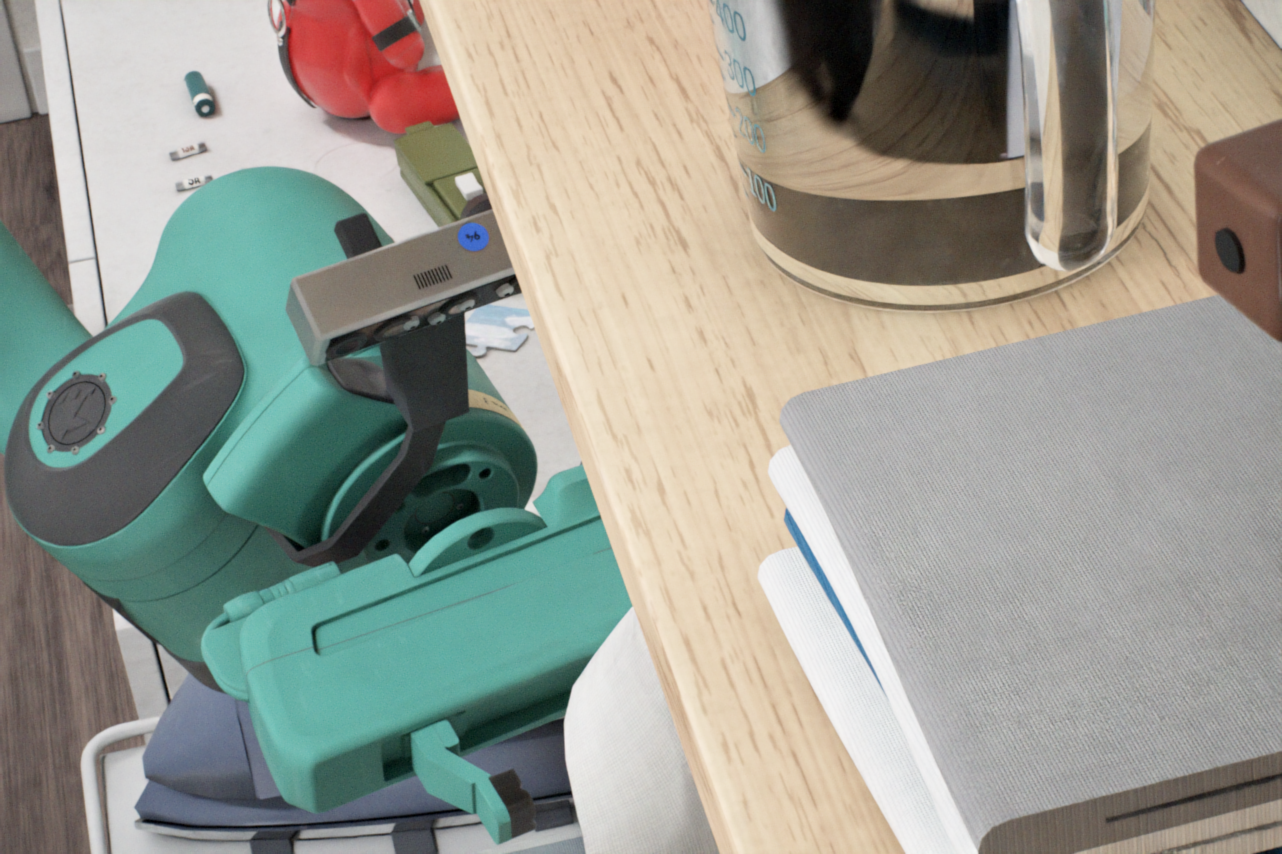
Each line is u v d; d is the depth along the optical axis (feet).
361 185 7.324
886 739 2.033
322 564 4.056
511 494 4.099
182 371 4.111
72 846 9.981
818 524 2.095
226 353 4.138
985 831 1.784
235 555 4.245
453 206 7.003
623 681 2.830
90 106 7.789
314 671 3.840
